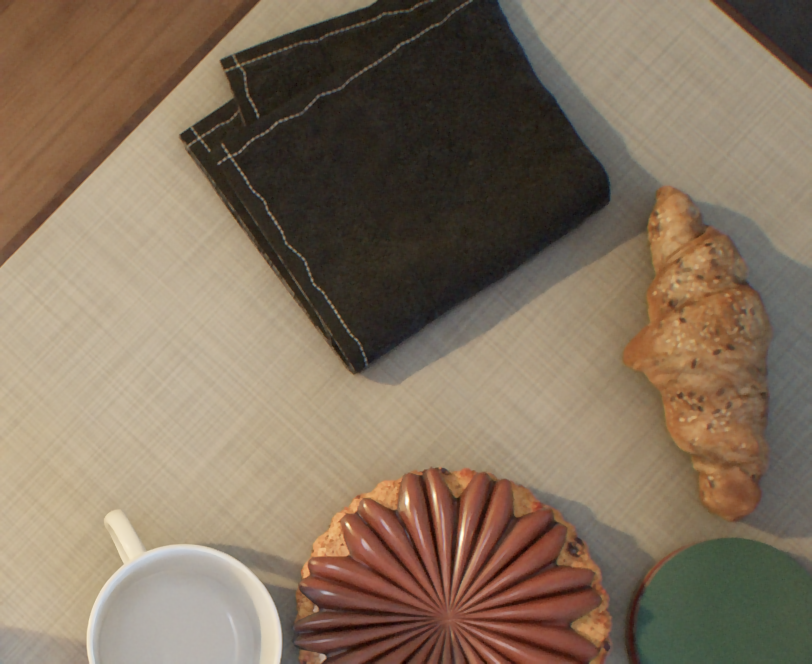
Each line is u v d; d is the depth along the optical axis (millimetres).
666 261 781
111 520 735
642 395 800
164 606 784
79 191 813
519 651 756
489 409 800
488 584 763
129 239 810
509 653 757
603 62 818
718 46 818
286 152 797
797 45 1137
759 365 760
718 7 821
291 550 793
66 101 1584
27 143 1579
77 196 812
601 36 819
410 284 783
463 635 762
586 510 794
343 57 806
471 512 764
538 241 789
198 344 804
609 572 791
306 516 795
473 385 801
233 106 808
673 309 768
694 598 777
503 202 791
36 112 1583
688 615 776
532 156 793
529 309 805
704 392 759
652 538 792
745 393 759
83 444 799
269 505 795
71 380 802
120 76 1586
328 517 794
